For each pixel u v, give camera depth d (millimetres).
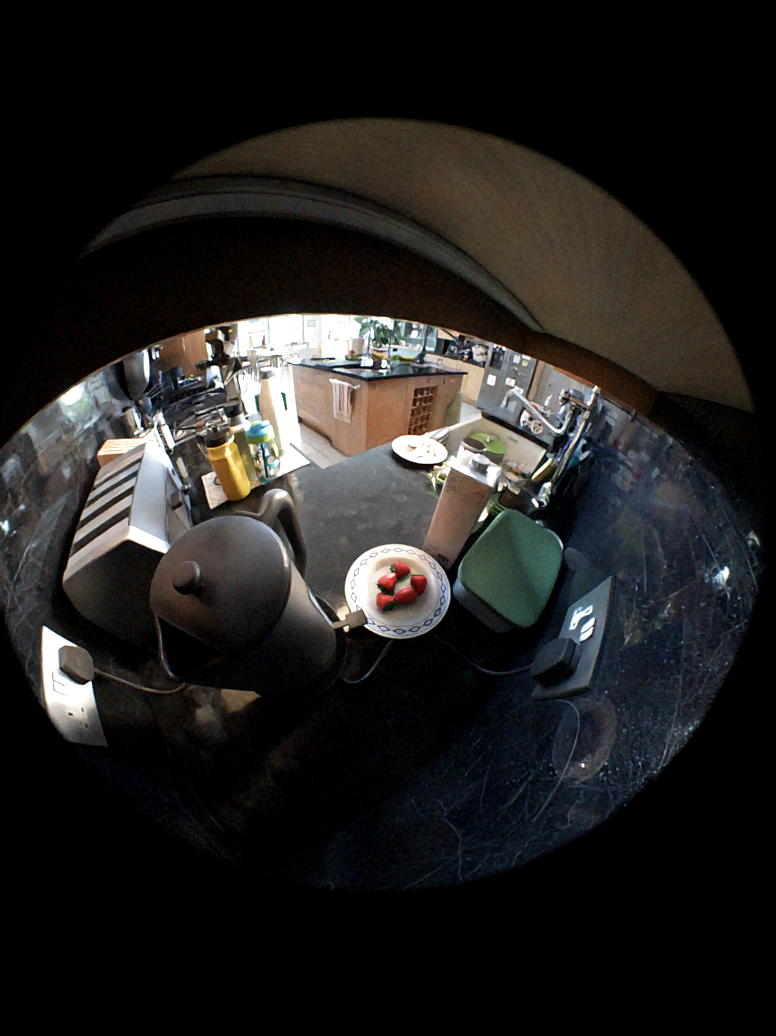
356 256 88
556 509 581
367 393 1710
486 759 112
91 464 264
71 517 164
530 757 76
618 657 85
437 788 108
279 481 589
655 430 166
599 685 83
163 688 183
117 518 188
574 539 394
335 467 649
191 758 113
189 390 1310
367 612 338
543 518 547
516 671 202
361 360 2339
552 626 243
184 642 124
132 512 194
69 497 166
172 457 675
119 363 450
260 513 200
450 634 327
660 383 126
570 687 108
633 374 190
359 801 124
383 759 179
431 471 666
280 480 592
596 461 511
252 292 72
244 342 5723
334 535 469
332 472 630
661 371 92
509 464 1142
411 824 63
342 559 427
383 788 142
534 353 331
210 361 450
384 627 320
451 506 338
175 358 1871
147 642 215
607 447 436
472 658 294
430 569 403
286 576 143
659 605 71
